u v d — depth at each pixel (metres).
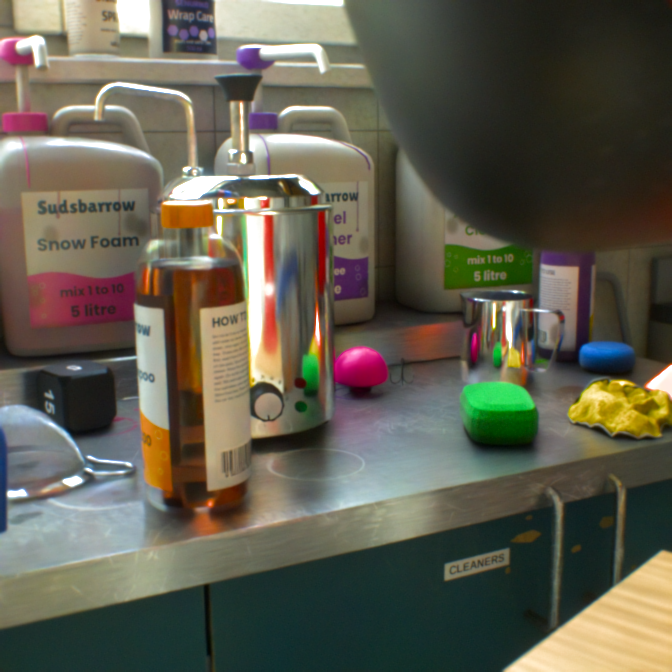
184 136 1.260
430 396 1.083
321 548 0.749
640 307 1.689
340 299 1.221
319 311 0.920
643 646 0.556
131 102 1.220
